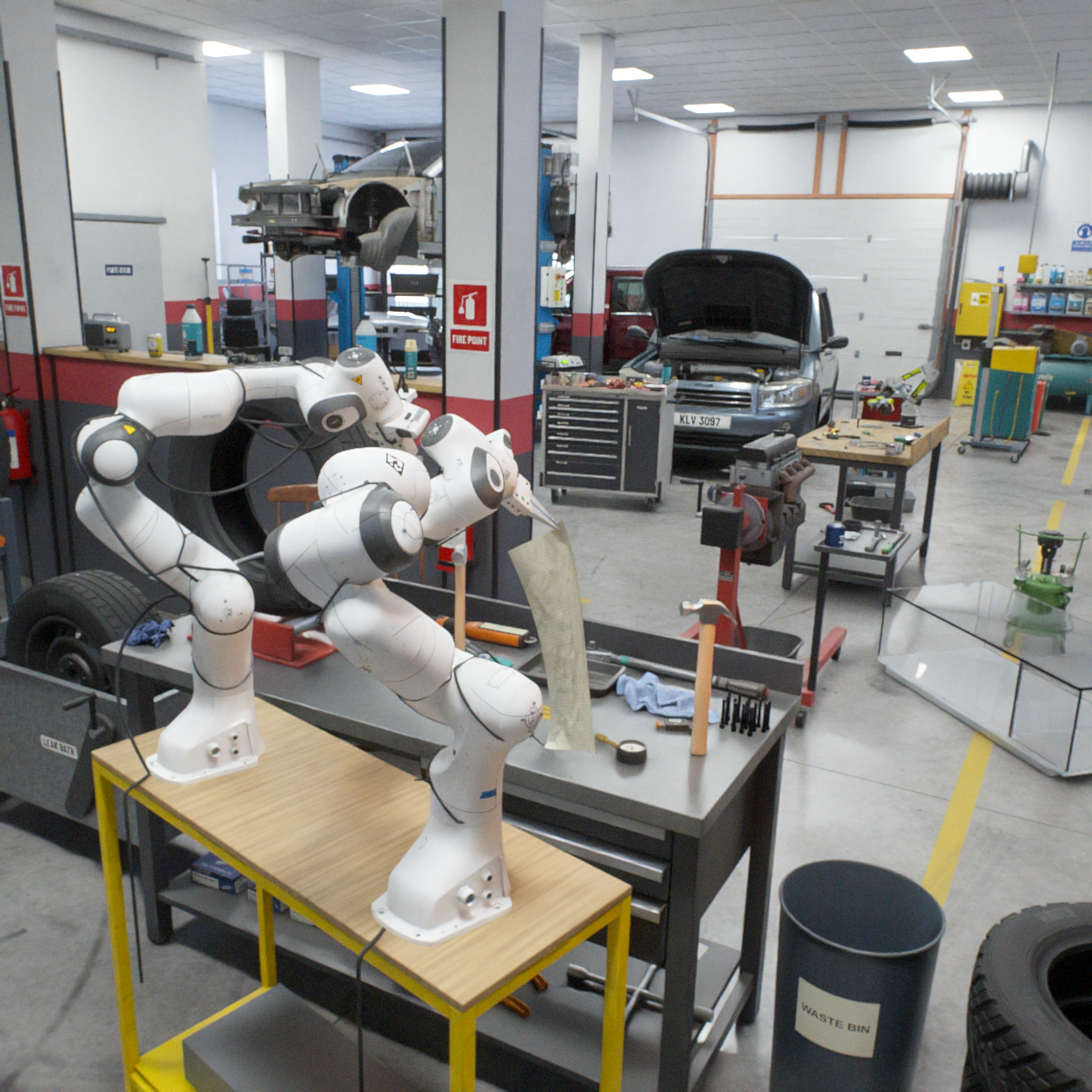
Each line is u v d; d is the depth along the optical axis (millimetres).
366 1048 2509
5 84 5048
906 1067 2216
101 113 10187
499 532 4285
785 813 3633
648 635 2578
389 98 14880
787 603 5885
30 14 5092
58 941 2865
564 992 2468
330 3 9291
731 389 8760
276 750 2074
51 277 5404
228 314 12832
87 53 9958
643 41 10546
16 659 3328
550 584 2085
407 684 1396
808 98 13886
